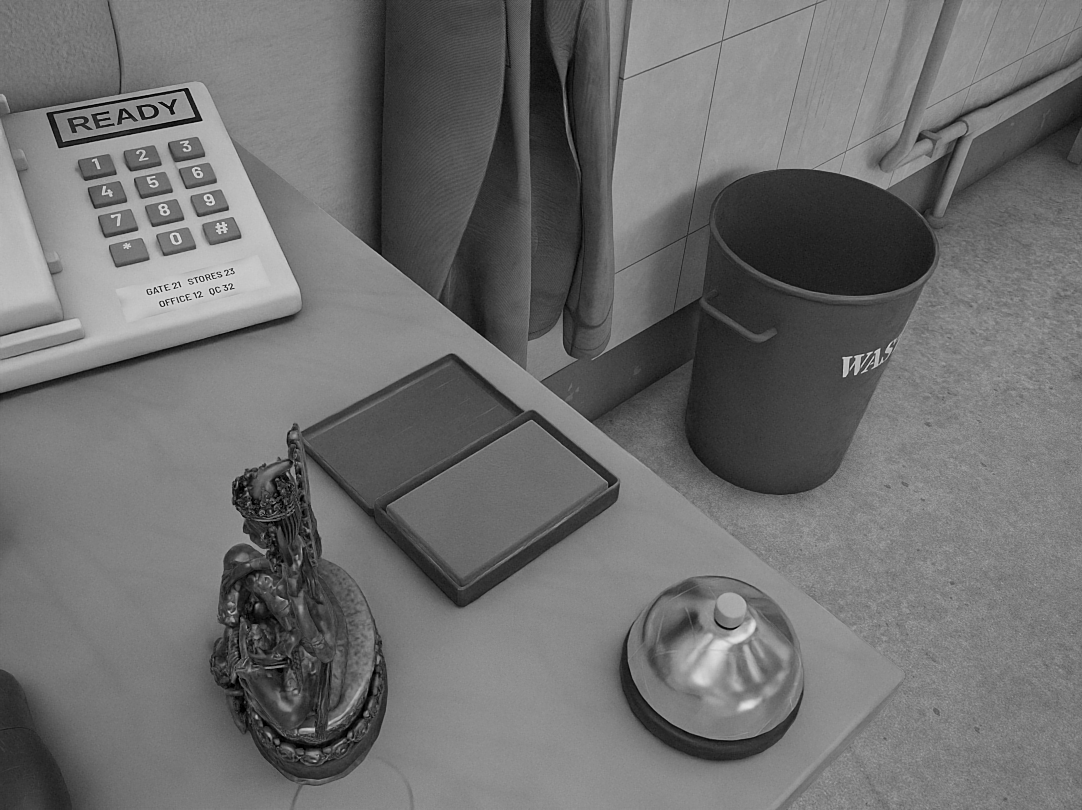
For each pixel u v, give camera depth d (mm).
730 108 1411
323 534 521
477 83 914
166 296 604
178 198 646
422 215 1004
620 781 435
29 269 560
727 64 1348
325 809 420
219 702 451
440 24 882
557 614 494
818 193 1501
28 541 508
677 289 1591
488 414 585
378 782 429
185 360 608
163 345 602
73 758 429
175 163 661
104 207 632
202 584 495
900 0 1567
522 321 1177
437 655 474
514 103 993
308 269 678
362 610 448
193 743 437
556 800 428
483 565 495
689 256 1560
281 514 370
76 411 573
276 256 634
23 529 513
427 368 604
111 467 545
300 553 391
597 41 996
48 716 442
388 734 445
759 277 1291
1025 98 2061
